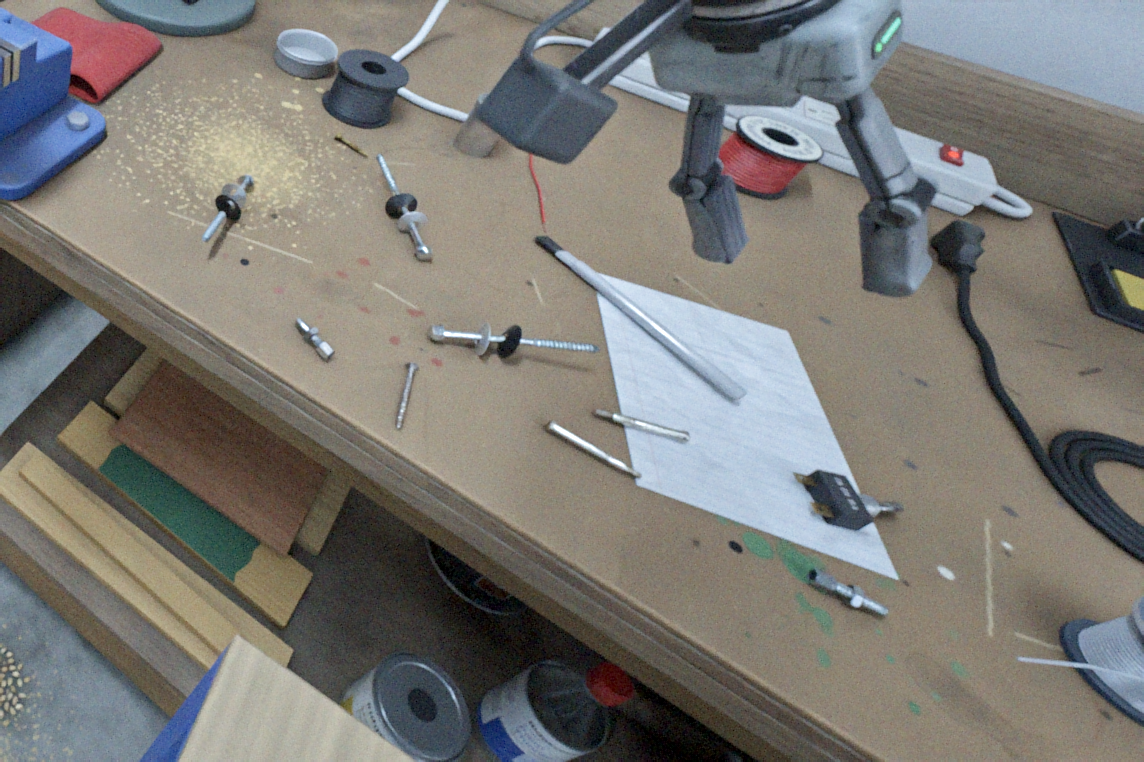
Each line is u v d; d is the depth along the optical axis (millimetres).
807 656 355
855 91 219
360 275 521
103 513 1043
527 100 222
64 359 1512
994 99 644
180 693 925
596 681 764
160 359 1270
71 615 1039
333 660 961
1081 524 421
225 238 537
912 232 241
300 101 680
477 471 414
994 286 568
